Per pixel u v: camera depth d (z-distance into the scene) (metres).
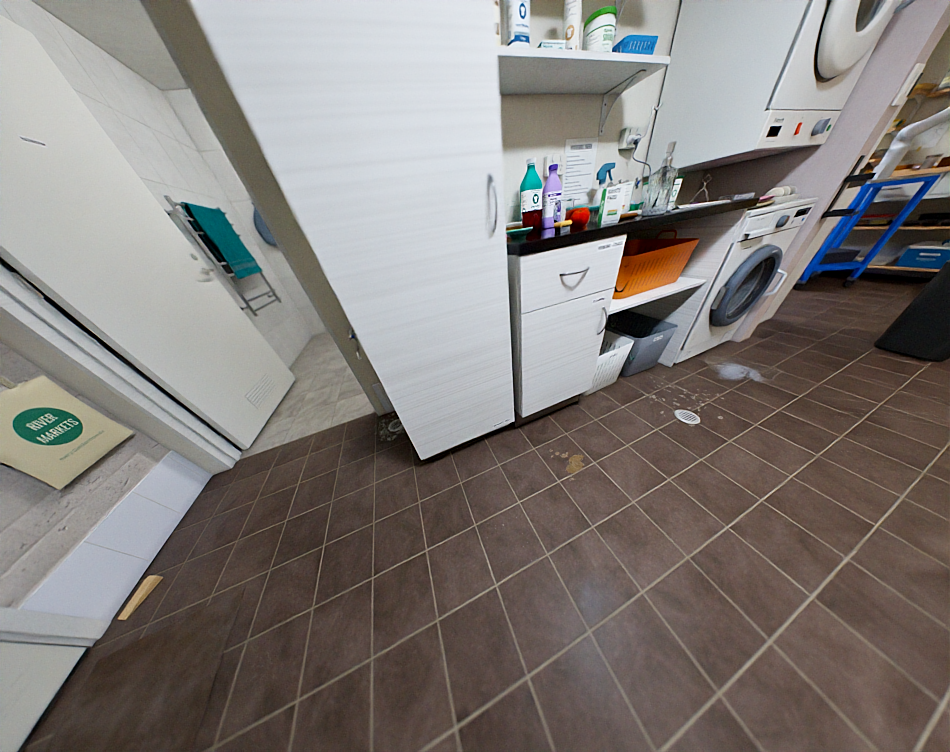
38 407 0.700
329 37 0.346
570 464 0.967
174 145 1.713
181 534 0.951
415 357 0.707
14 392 0.668
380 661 0.579
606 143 1.092
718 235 1.009
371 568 0.756
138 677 0.603
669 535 0.712
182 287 1.236
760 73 0.786
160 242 1.185
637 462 0.929
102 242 0.932
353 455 1.189
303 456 1.235
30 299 0.714
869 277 2.079
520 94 0.876
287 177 0.409
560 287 0.737
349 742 0.484
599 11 0.720
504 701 0.503
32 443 0.666
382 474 1.064
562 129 0.992
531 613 0.615
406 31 0.371
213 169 2.058
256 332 1.716
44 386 0.729
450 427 0.941
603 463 0.948
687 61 0.939
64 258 0.803
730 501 0.762
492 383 0.899
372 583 0.722
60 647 0.621
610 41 0.759
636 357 1.286
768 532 0.678
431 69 0.405
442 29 0.385
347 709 0.522
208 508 1.042
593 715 0.471
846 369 1.172
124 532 0.824
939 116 1.391
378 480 1.040
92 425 0.806
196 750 0.495
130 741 0.512
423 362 0.728
